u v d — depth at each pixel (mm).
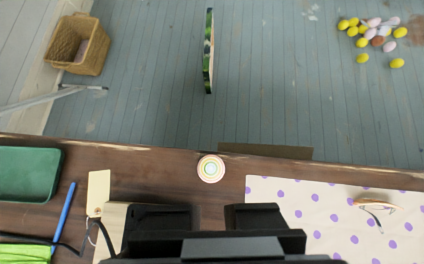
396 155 1021
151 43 1339
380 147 1038
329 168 338
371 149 1038
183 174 352
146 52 1320
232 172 348
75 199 353
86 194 354
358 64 1187
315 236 309
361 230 307
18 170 373
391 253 296
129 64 1301
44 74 1192
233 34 1314
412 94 1110
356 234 306
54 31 1240
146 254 71
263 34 1298
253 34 1303
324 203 322
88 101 1240
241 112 1148
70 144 384
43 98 1016
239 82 1206
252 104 1158
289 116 1121
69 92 1110
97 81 1279
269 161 349
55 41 1178
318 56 1222
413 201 314
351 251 300
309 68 1202
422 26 1233
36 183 363
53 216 347
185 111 1174
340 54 1215
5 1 970
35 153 381
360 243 302
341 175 334
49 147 367
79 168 369
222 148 714
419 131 1048
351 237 305
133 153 370
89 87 1246
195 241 68
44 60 1112
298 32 1283
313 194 327
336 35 1257
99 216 341
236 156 355
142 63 1296
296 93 1160
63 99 1257
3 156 383
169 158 363
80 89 1192
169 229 79
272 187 335
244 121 1131
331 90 1150
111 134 1164
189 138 1124
